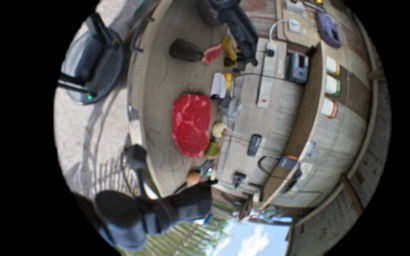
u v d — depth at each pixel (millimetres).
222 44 295
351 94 245
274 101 520
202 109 296
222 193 869
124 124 616
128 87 397
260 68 510
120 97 525
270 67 457
